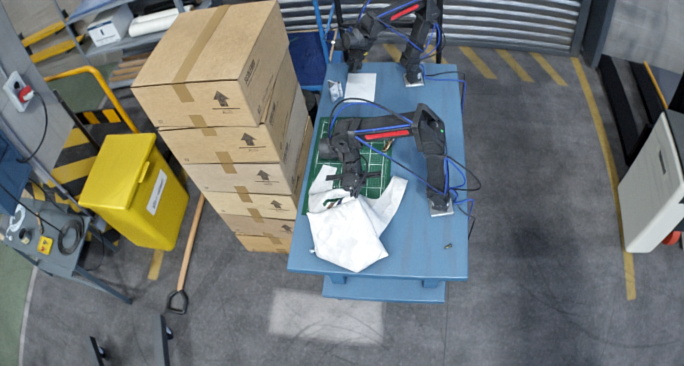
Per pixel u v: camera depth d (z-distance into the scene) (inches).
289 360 68.96
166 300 78.22
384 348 68.15
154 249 85.53
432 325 69.19
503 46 104.85
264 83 47.62
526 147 87.02
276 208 64.33
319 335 71.10
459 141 59.95
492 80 99.67
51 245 63.56
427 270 49.90
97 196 68.15
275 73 50.89
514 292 69.74
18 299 80.98
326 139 47.30
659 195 53.60
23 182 54.65
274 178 57.00
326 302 74.56
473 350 65.15
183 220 88.83
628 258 67.52
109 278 82.53
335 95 67.09
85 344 73.06
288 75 57.04
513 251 74.32
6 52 45.78
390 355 67.25
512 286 70.48
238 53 43.06
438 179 47.49
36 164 58.80
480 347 65.21
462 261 49.79
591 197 77.29
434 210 53.86
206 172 57.64
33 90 56.21
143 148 72.86
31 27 113.18
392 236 53.19
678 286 59.52
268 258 81.12
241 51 43.19
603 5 78.56
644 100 86.25
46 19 110.81
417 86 67.22
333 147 46.75
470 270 73.82
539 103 93.61
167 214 82.00
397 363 66.21
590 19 89.60
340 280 67.59
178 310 76.02
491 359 63.49
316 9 78.69
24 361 69.34
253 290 77.63
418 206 55.04
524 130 89.68
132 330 74.76
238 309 75.70
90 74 133.01
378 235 52.30
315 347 69.88
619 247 69.46
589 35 92.59
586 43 95.90
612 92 88.52
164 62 45.00
